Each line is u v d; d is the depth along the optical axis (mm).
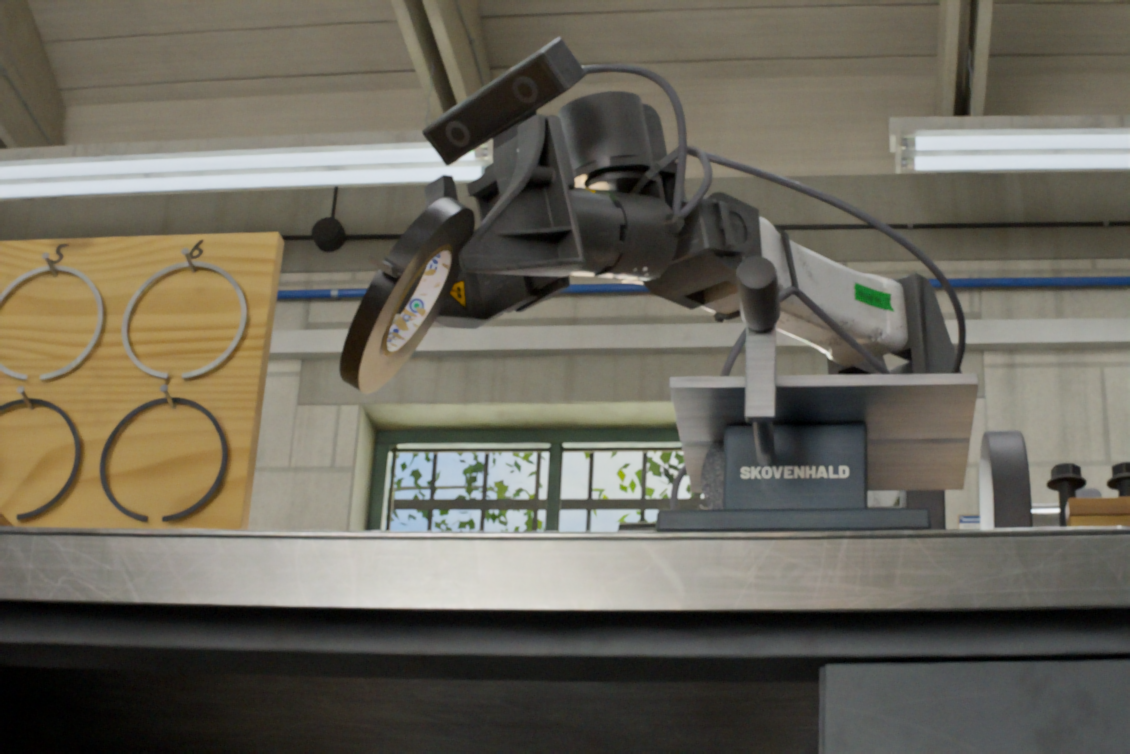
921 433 806
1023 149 4009
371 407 4551
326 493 4448
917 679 753
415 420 4609
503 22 4748
